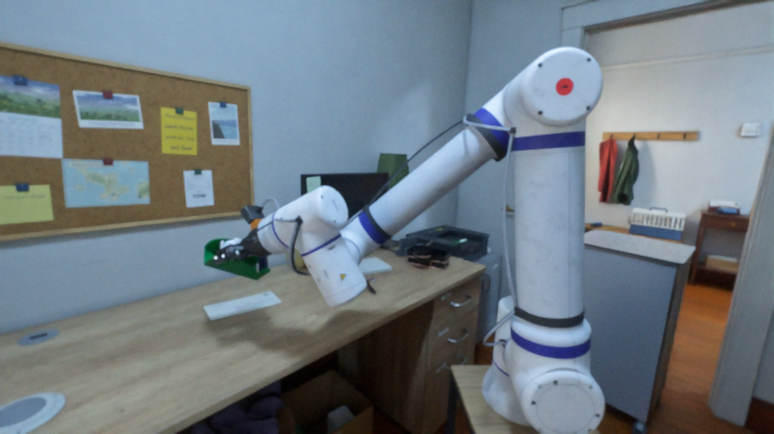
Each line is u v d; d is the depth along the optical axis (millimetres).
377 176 1570
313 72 1492
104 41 964
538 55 2099
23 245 902
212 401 678
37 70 866
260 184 1382
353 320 1027
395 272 1456
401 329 1446
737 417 1627
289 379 1621
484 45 2333
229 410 910
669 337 1574
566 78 550
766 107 3241
